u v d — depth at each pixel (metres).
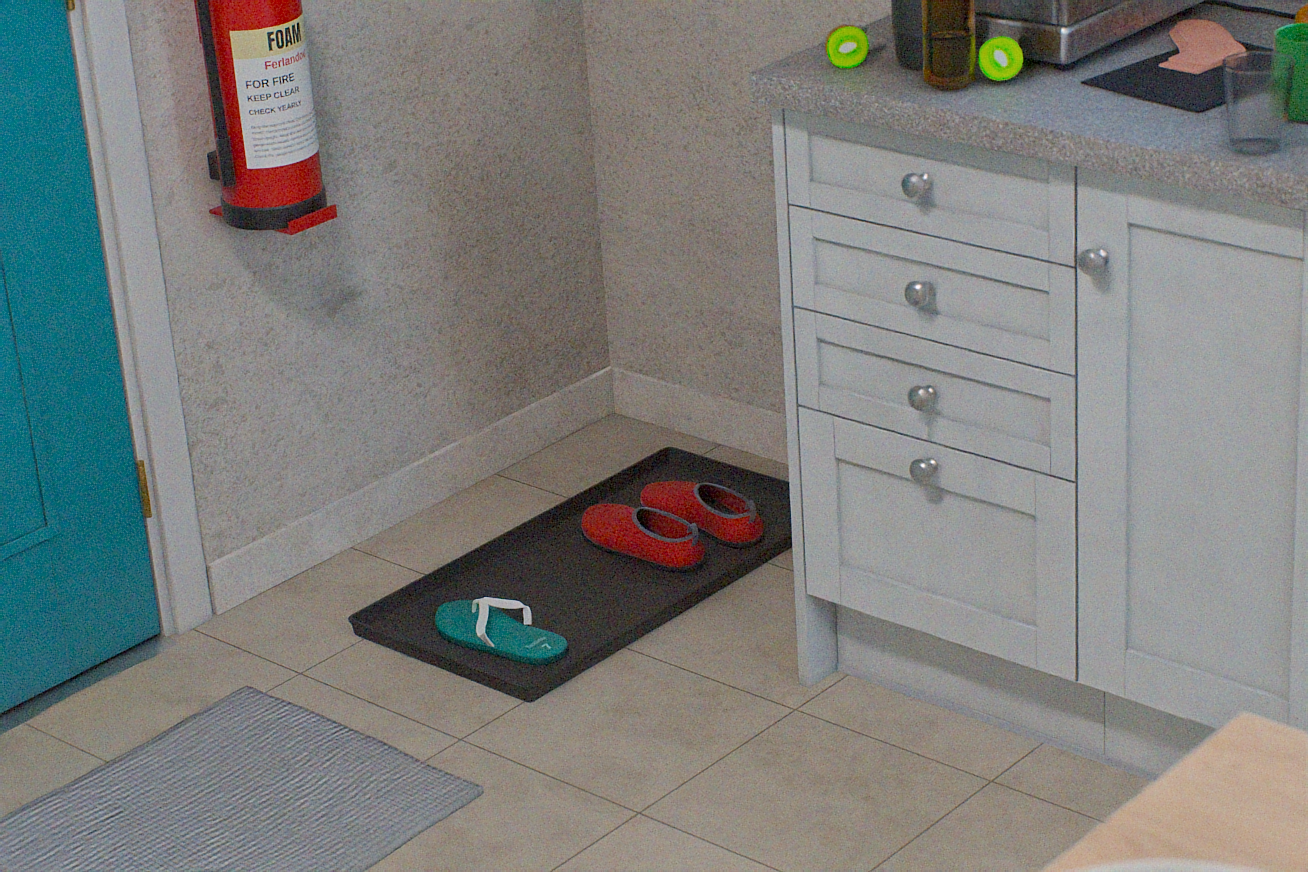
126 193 3.966
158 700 4.058
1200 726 3.599
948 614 3.736
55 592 4.055
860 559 3.821
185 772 3.850
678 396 4.772
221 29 3.895
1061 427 3.495
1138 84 3.419
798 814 3.665
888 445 3.701
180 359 4.130
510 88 4.531
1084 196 3.348
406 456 4.541
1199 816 1.917
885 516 3.761
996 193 3.445
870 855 3.565
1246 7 3.684
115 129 3.925
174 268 4.082
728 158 4.518
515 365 4.691
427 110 4.400
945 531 3.698
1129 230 3.328
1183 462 3.398
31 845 3.700
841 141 3.582
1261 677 3.433
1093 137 3.260
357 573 4.391
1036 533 3.583
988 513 3.636
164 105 4.000
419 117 4.390
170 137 4.021
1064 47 3.468
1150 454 3.427
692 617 4.184
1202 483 3.390
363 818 3.707
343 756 3.855
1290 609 3.368
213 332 4.167
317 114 4.226
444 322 4.538
